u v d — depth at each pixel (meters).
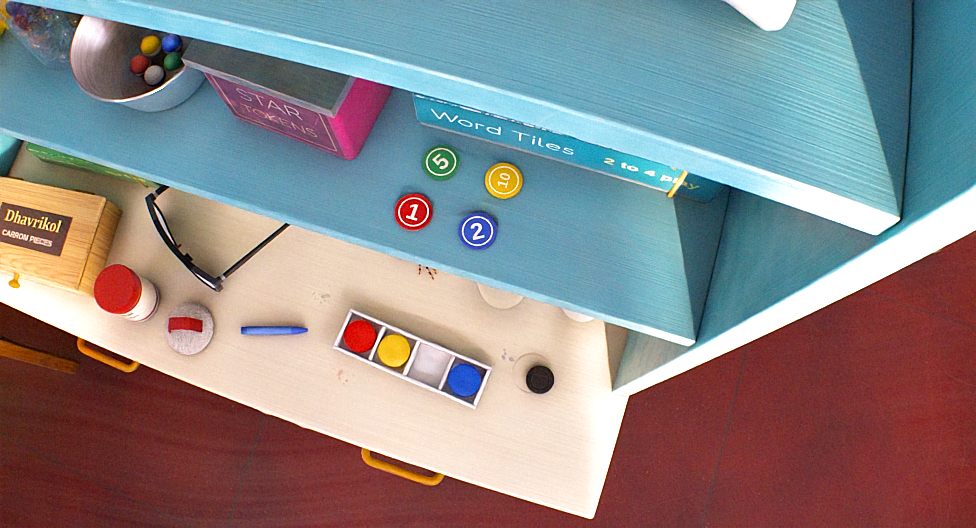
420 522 1.347
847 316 1.468
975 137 0.175
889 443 1.395
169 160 0.481
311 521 1.342
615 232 0.471
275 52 0.238
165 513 1.335
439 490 1.364
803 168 0.215
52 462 1.352
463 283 0.795
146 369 1.412
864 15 0.232
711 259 0.468
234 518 1.338
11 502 1.323
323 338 0.776
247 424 1.389
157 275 0.791
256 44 0.236
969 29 0.188
